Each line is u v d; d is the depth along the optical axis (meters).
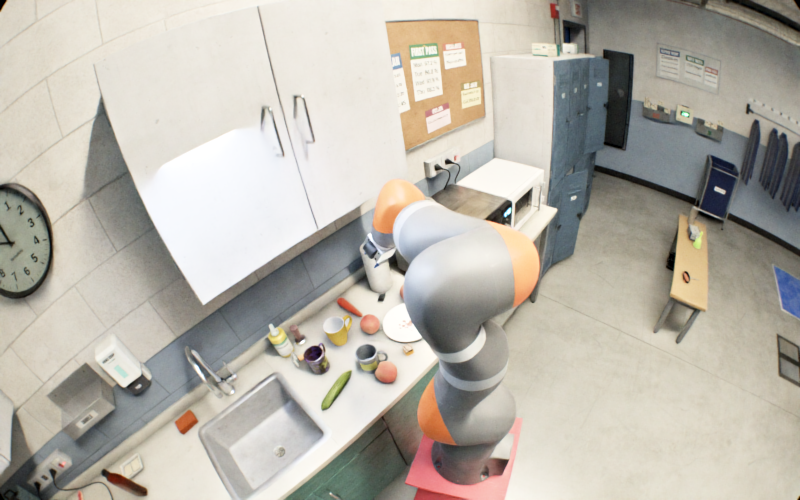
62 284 0.596
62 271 0.590
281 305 1.305
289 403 1.265
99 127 0.575
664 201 3.309
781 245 2.104
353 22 0.736
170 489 0.747
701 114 2.503
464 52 1.539
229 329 1.145
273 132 0.718
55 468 0.508
